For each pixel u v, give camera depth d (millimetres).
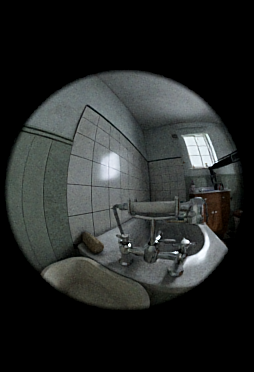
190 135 1199
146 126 1558
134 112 1156
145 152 1624
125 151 831
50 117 193
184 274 111
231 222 584
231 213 619
